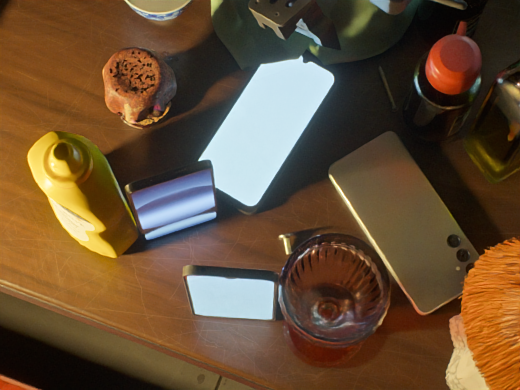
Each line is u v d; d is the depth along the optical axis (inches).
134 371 72.38
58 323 73.22
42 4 47.38
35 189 45.22
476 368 39.13
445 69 40.39
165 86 43.26
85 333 73.04
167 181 38.78
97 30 47.08
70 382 72.20
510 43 46.96
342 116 46.08
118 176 45.37
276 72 46.23
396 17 45.86
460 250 44.20
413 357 43.44
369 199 44.77
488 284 34.52
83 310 43.91
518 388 33.56
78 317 44.45
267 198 45.14
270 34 46.10
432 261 44.09
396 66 46.68
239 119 45.68
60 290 44.11
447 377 40.18
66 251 44.53
